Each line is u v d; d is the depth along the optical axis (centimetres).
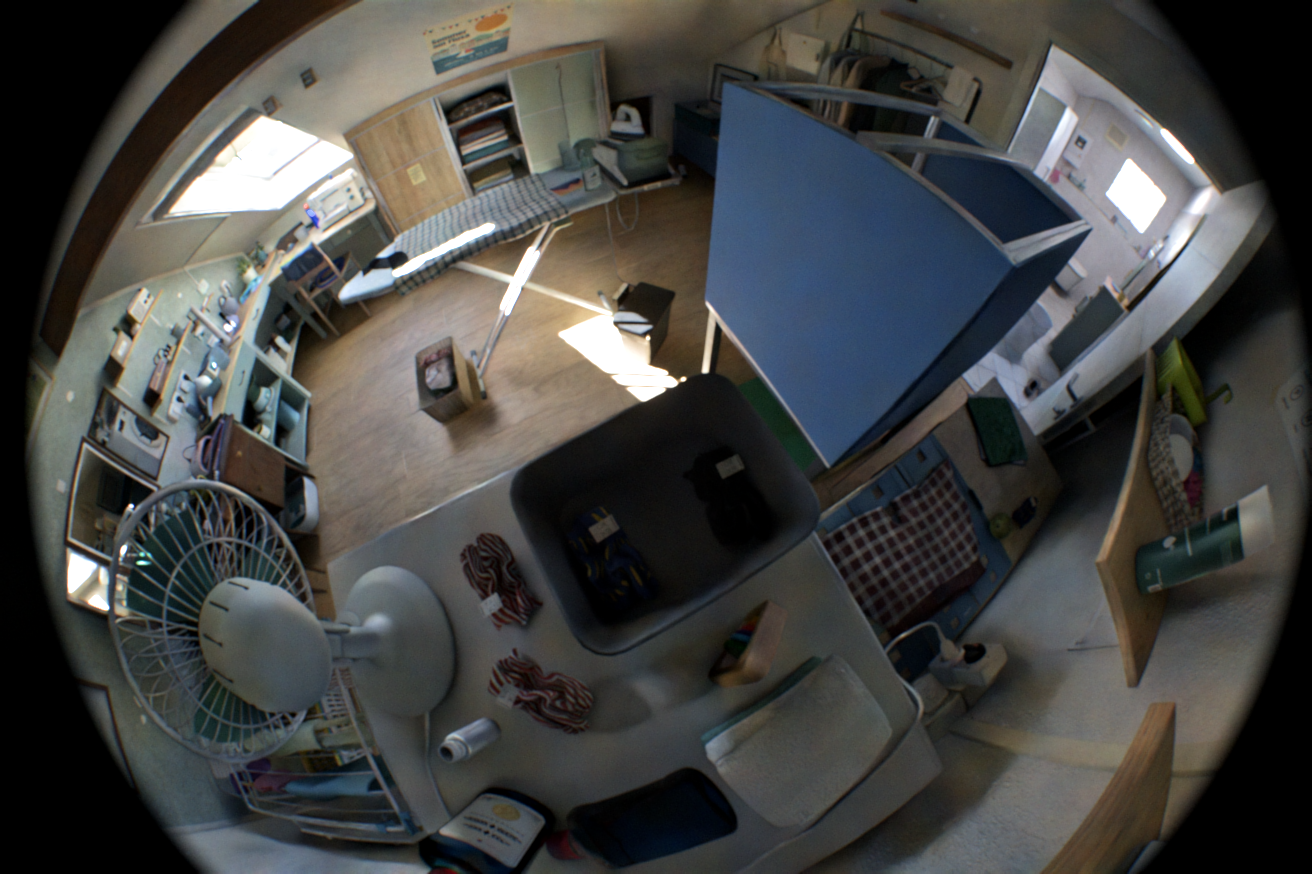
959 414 78.2
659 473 39.6
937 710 35.9
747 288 83.3
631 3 106.0
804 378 79.0
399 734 25.6
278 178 122.1
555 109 178.3
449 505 38.5
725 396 35.9
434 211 197.6
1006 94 71.7
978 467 71.8
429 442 173.6
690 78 236.9
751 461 36.7
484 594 32.8
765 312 81.3
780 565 35.6
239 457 98.4
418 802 21.5
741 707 29.4
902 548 63.9
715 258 89.7
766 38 164.1
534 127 183.0
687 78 236.1
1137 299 88.8
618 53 174.6
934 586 59.7
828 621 32.8
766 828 22.6
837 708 23.5
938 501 67.6
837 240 51.2
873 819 21.4
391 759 23.7
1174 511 15.4
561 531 36.6
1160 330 30.7
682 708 29.5
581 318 207.3
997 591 59.9
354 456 169.5
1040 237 32.0
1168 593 12.9
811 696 24.2
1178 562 9.6
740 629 29.5
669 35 157.9
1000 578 59.4
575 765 26.4
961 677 37.0
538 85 157.8
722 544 35.5
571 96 174.6
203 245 80.4
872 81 101.2
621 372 190.5
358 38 48.7
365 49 57.9
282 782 29.9
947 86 83.1
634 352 184.5
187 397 84.2
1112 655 17.2
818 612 33.3
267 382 147.4
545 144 197.9
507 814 19.5
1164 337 28.2
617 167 123.3
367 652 24.3
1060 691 21.5
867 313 53.2
